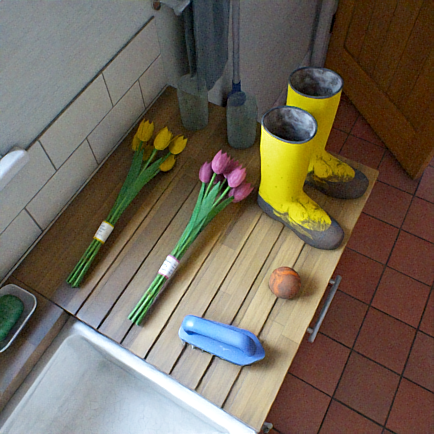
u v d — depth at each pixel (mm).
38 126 812
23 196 842
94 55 867
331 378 1637
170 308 854
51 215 945
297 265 893
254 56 1670
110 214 916
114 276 891
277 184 825
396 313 1750
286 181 802
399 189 2038
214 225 942
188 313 848
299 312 842
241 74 1628
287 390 1621
